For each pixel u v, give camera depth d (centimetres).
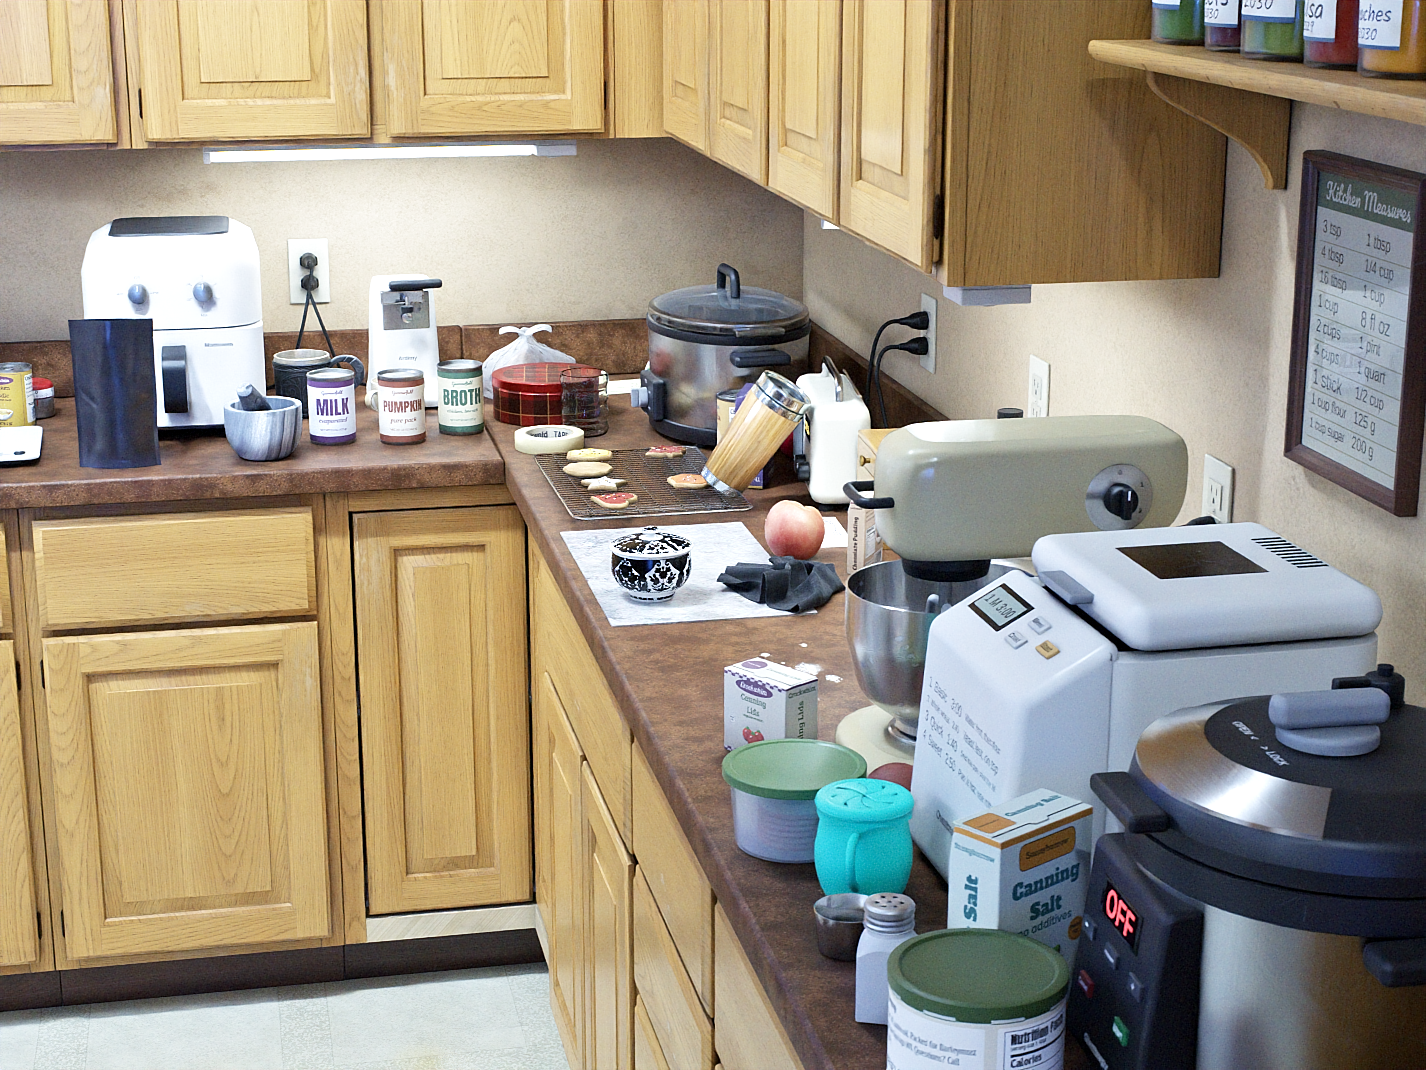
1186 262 252.8
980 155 244.9
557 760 337.9
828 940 197.1
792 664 272.0
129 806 371.9
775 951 199.1
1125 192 249.3
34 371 410.1
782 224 432.8
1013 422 236.0
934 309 355.3
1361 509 225.3
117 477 357.3
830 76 281.5
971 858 181.1
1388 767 163.0
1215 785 162.2
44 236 406.4
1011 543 229.9
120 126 374.7
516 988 394.9
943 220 247.8
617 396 413.5
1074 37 243.6
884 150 261.0
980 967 170.6
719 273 384.9
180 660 367.3
